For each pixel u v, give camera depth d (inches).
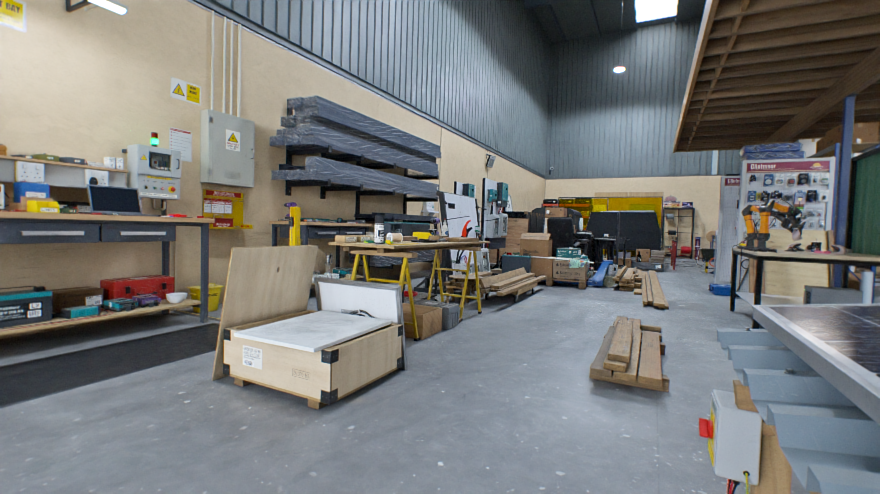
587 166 643.57
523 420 75.59
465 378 95.69
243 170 173.53
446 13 342.81
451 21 350.09
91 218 109.02
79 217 106.73
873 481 15.48
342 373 78.33
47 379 87.17
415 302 147.29
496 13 443.38
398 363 95.74
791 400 26.22
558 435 70.47
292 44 202.08
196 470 57.45
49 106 121.60
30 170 110.57
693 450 66.97
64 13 123.67
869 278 218.92
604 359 98.76
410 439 67.60
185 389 84.56
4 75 112.96
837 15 142.53
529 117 575.04
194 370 95.32
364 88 250.46
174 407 76.36
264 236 191.06
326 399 75.71
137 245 144.07
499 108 465.22
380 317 100.57
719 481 58.75
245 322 93.11
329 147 188.37
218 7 167.67
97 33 131.12
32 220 100.06
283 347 80.54
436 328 135.19
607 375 90.93
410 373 97.80
